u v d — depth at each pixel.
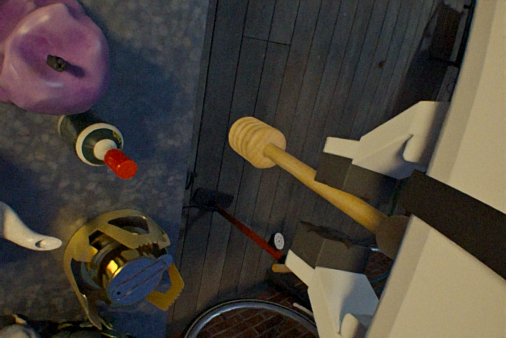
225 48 1.429
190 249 1.767
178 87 0.370
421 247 0.060
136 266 0.354
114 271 0.341
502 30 0.054
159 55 0.343
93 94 0.213
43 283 0.358
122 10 0.305
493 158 0.052
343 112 2.154
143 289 0.373
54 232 0.346
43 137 0.305
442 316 0.053
